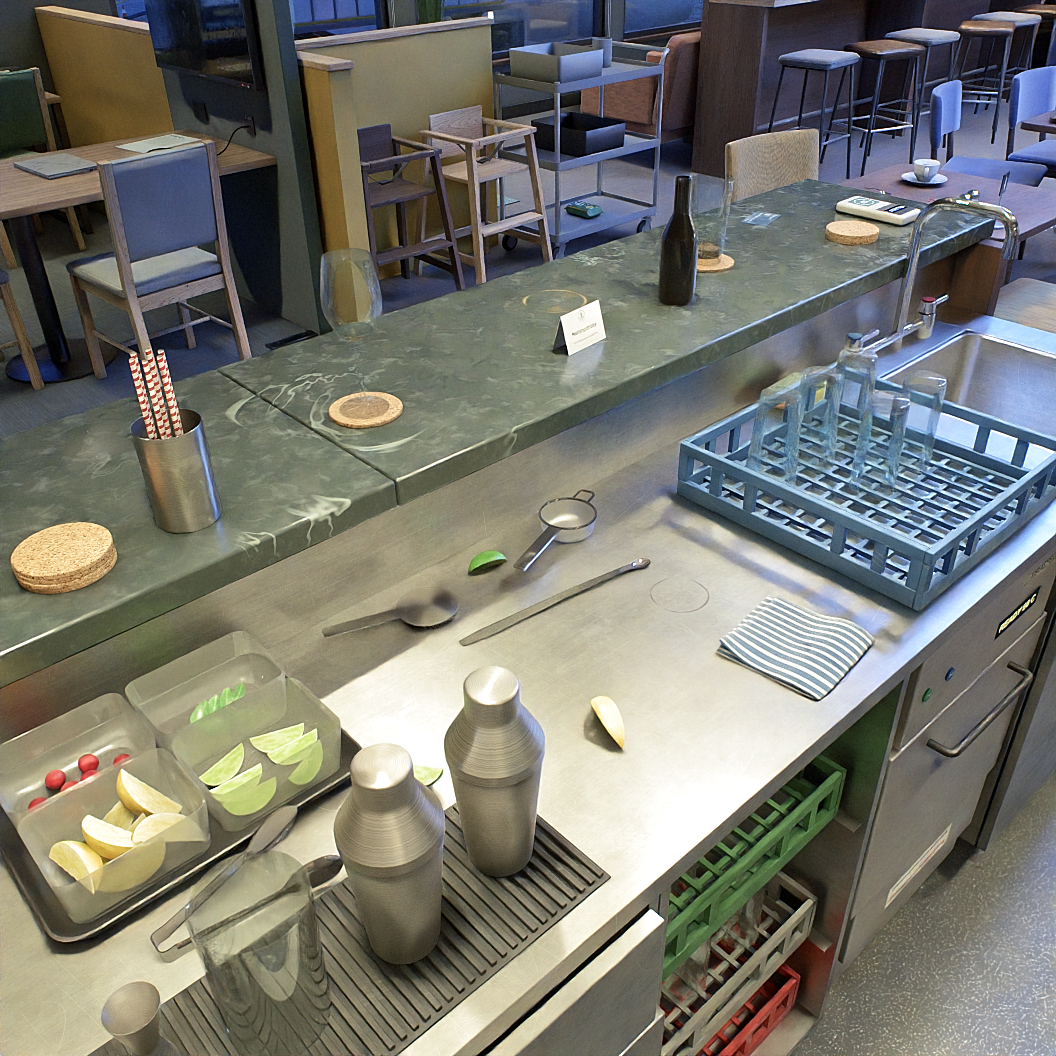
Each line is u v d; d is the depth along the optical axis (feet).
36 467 4.086
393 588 4.332
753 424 5.543
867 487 4.884
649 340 5.066
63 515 3.772
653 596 4.249
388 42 14.732
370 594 4.275
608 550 4.543
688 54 20.467
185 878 3.040
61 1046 2.655
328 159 13.007
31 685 3.355
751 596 4.236
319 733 3.575
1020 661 5.187
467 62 15.796
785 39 21.911
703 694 3.740
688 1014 4.600
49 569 3.340
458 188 16.661
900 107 23.558
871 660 3.881
